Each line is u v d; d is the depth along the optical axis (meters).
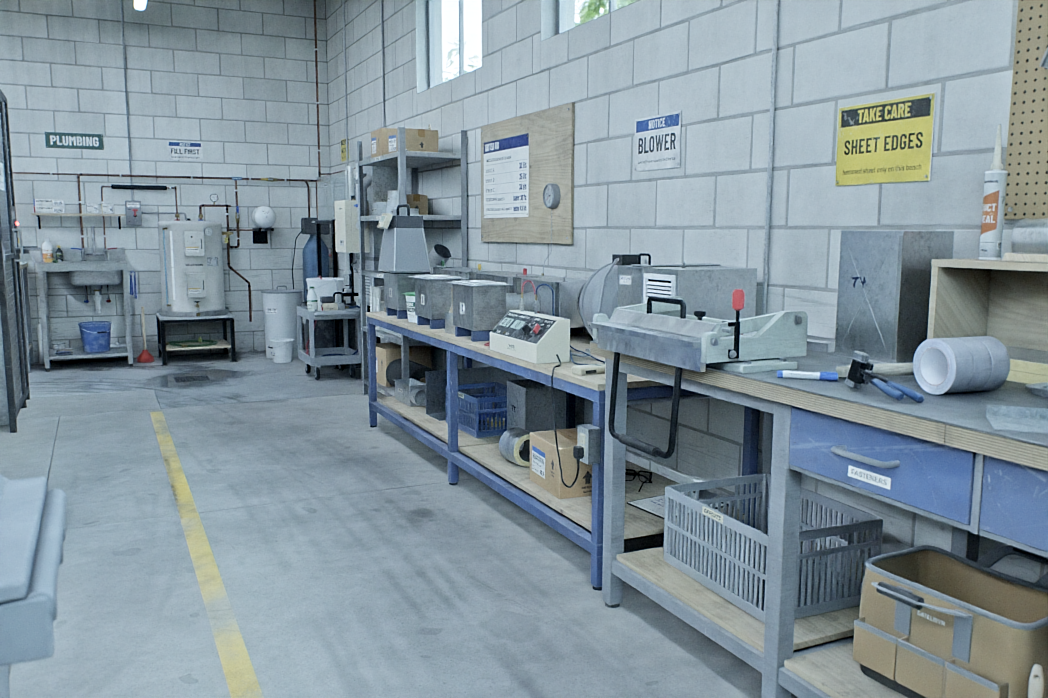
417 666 2.459
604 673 2.424
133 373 7.417
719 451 3.452
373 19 7.246
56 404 6.099
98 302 7.799
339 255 8.724
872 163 2.685
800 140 2.959
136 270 8.219
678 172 3.589
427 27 6.362
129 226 8.148
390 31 6.860
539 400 4.082
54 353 7.683
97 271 7.627
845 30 2.759
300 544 3.407
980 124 2.357
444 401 4.991
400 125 6.772
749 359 2.192
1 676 1.115
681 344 2.185
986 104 2.338
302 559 3.252
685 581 2.600
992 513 1.564
